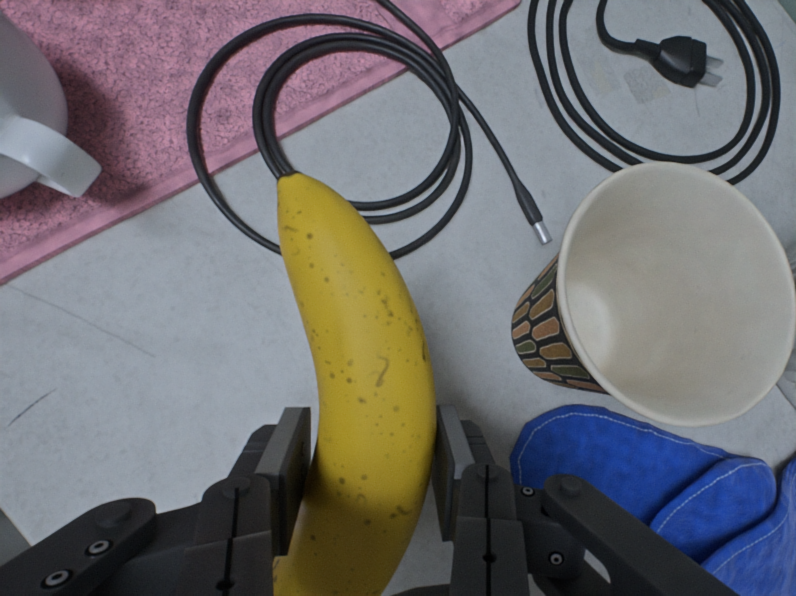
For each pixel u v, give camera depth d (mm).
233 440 205
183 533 85
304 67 237
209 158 218
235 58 229
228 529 80
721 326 179
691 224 176
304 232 110
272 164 222
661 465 246
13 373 189
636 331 230
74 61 211
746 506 234
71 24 213
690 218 174
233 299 214
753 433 271
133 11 221
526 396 241
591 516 94
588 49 289
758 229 162
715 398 154
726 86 312
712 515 231
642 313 226
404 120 250
